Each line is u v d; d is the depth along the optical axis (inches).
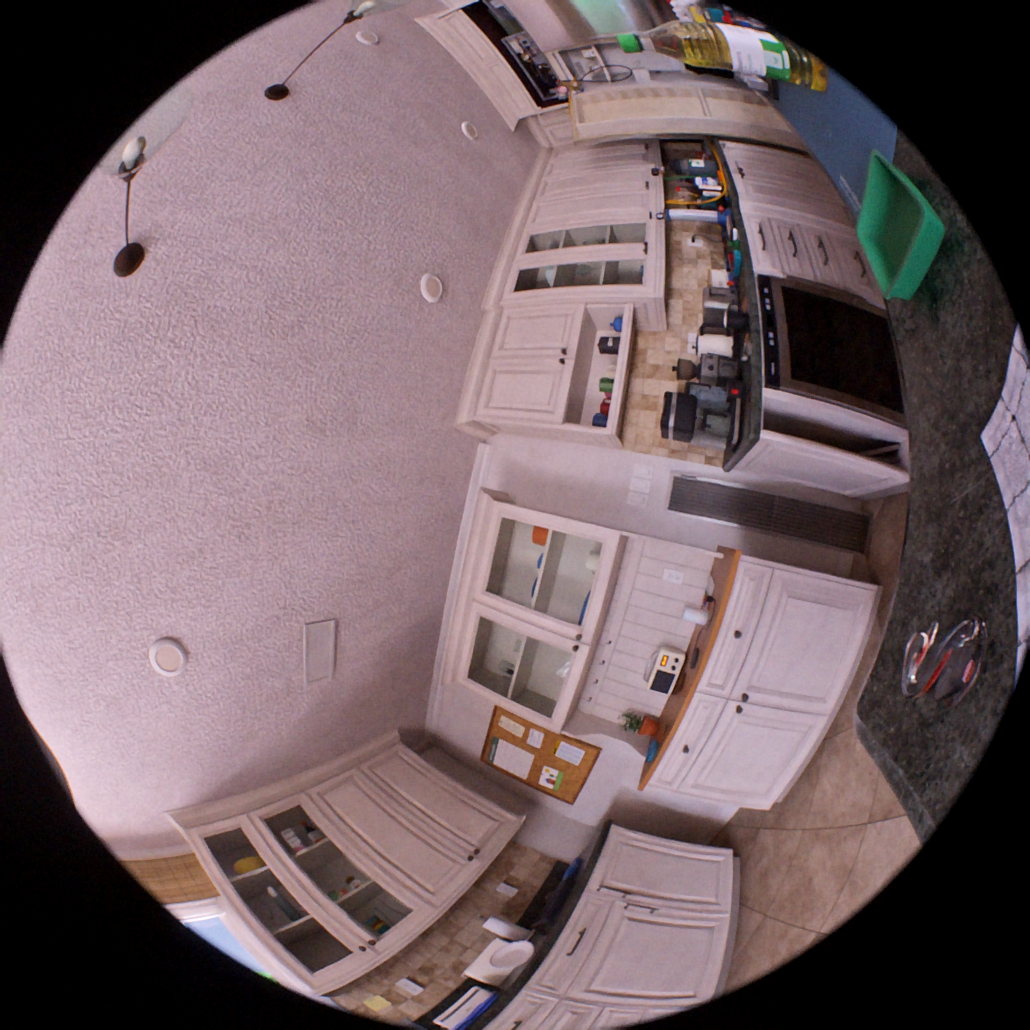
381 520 60.19
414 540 69.63
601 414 61.44
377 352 50.56
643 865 29.93
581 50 25.21
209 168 11.71
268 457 37.85
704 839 42.76
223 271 23.07
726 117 26.28
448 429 72.29
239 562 35.58
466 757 79.38
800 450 33.80
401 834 39.41
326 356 42.24
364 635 60.11
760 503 51.54
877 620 27.69
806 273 30.23
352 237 37.84
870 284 23.06
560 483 75.02
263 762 36.23
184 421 25.36
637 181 56.51
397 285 49.42
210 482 30.35
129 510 19.63
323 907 14.73
